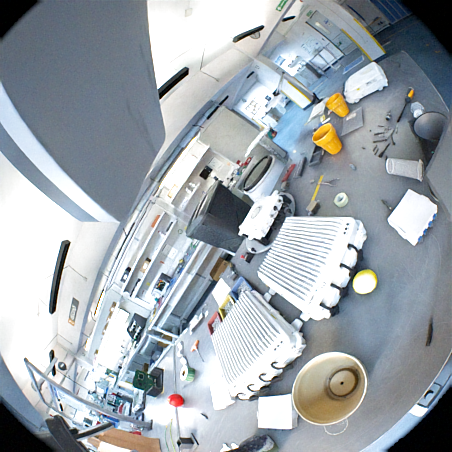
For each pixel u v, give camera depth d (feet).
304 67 13.795
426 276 0.416
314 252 1.340
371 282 0.778
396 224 0.801
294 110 17.277
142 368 9.290
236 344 1.434
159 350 9.164
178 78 5.142
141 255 9.819
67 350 7.597
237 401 1.054
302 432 0.343
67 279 8.173
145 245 9.205
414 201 0.662
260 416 0.686
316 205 1.980
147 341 7.898
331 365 0.673
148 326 8.493
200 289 10.636
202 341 2.555
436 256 0.378
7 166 1.641
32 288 4.239
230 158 10.982
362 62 5.368
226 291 3.029
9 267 2.468
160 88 4.904
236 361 1.274
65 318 7.978
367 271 0.851
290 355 0.991
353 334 0.753
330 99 2.318
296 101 12.940
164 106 9.219
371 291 0.832
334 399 0.440
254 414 0.783
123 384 9.035
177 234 10.335
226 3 3.456
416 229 0.594
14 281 2.768
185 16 3.237
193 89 9.552
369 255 1.016
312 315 1.095
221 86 9.995
